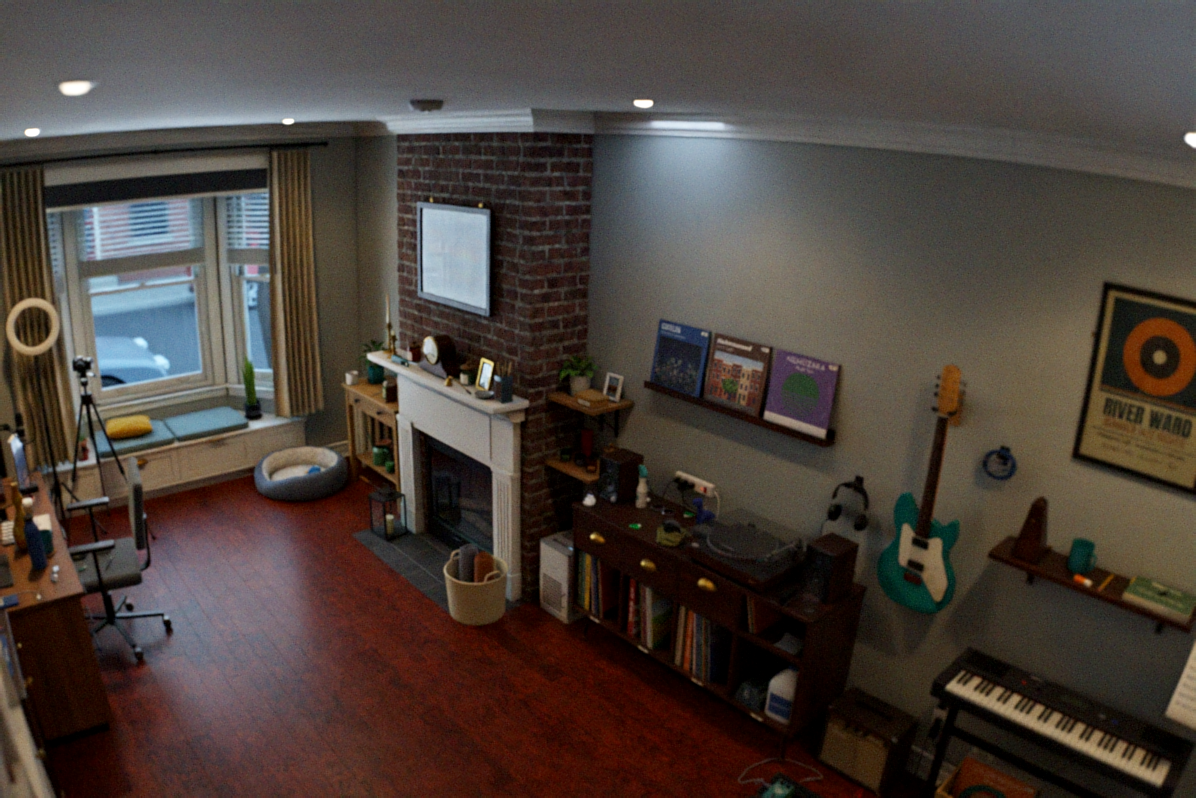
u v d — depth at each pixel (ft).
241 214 19.663
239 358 20.657
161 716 11.149
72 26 2.641
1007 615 9.493
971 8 2.297
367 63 5.062
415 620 14.362
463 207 14.195
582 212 13.650
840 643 10.868
